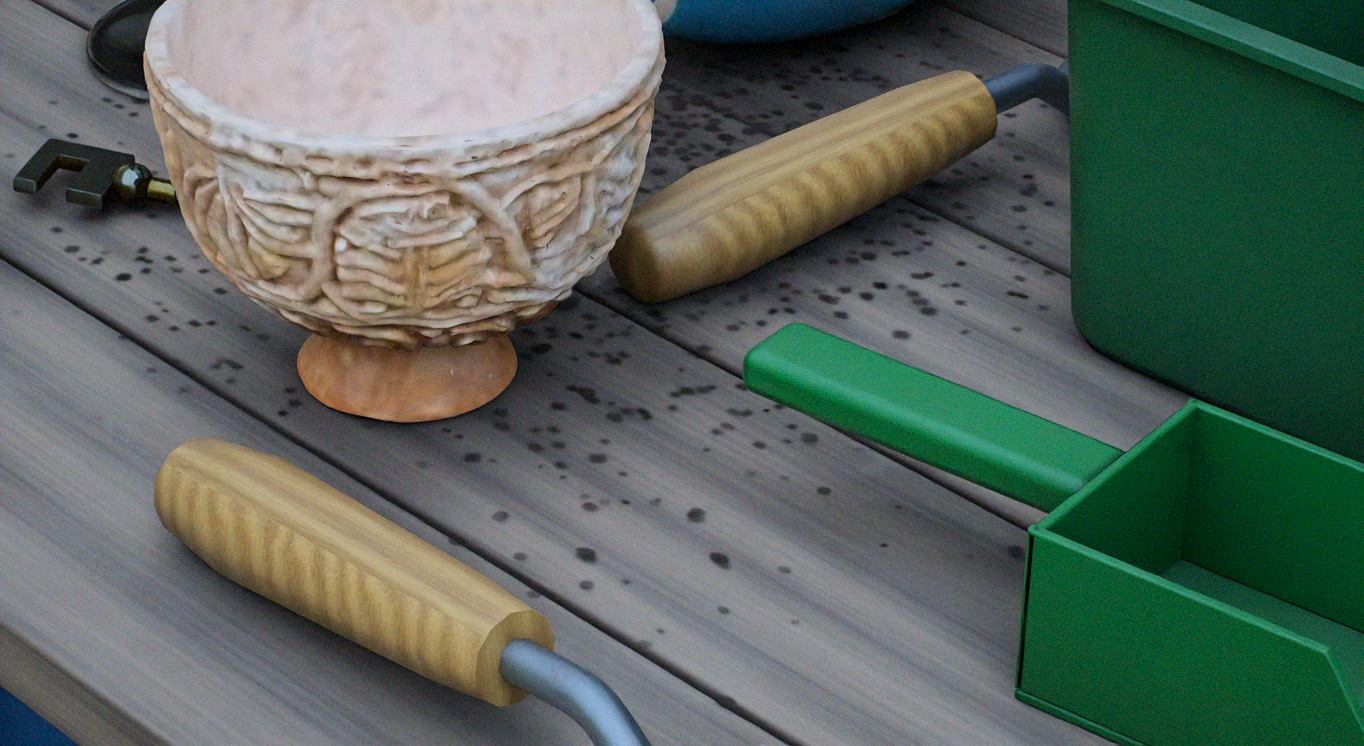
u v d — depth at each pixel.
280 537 0.785
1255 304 0.864
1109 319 0.901
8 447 0.867
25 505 0.845
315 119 0.909
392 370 0.875
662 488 0.857
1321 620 0.809
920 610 0.815
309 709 0.779
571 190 0.825
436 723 0.775
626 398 0.892
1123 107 0.866
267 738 0.769
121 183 0.964
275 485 0.796
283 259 0.826
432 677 0.757
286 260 0.826
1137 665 0.759
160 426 0.877
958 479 0.863
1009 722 0.779
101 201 0.960
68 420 0.878
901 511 0.850
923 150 0.957
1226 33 0.826
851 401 0.814
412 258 0.816
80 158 0.975
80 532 0.836
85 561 0.826
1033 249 0.961
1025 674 0.781
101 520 0.841
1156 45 0.850
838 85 1.043
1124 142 0.871
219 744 0.767
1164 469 0.804
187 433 0.874
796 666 0.796
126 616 0.807
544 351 0.910
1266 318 0.863
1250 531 0.813
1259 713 0.743
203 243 0.851
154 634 0.801
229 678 0.788
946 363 0.909
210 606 0.811
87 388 0.892
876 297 0.937
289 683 0.787
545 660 0.740
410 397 0.876
